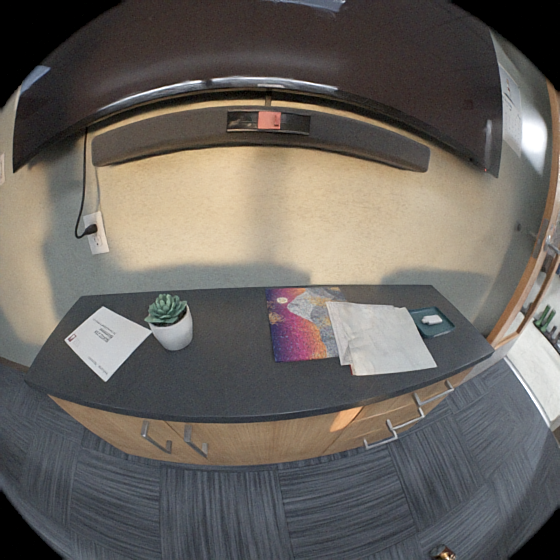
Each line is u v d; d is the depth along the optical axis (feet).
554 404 1.774
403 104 0.825
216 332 1.320
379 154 1.027
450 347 1.280
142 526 1.021
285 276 1.815
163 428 1.072
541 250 1.317
